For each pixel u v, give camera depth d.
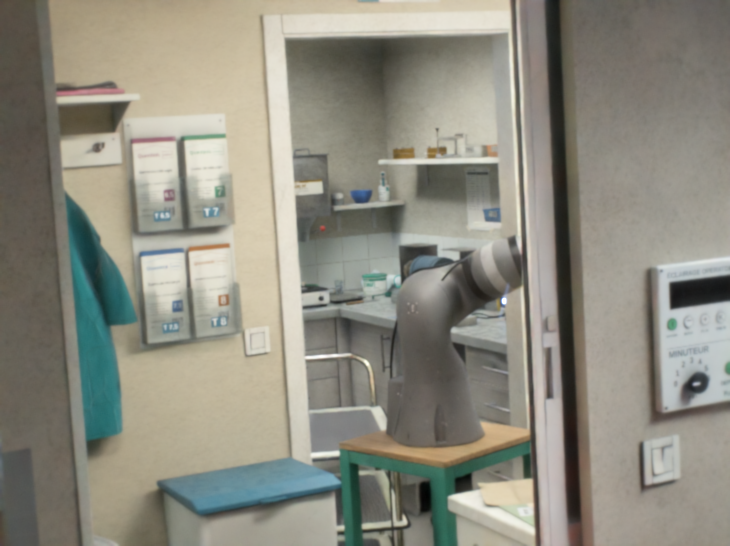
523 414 4.530
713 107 2.360
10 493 1.845
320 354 6.163
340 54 6.739
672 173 2.329
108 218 3.816
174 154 3.862
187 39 3.884
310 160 6.452
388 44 6.767
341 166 6.786
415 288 3.342
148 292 3.858
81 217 3.684
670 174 2.327
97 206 3.799
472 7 4.308
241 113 3.976
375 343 5.934
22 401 1.845
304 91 6.664
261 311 4.050
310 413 5.045
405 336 3.359
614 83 2.259
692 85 2.335
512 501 2.840
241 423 4.046
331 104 6.736
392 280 6.789
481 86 6.001
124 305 3.720
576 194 2.251
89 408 3.747
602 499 2.310
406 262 6.263
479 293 3.314
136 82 3.825
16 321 1.834
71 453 1.882
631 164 2.288
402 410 3.428
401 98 6.700
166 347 3.922
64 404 1.872
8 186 1.816
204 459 4.001
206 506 3.600
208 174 3.895
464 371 3.406
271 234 4.047
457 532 2.922
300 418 4.119
